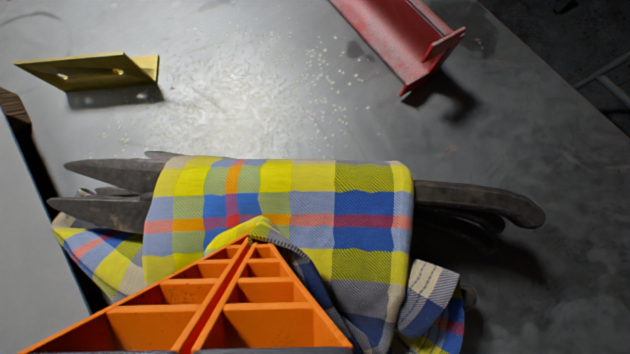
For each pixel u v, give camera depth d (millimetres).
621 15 1304
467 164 204
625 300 176
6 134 198
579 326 173
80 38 248
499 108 216
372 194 131
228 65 235
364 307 136
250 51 238
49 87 234
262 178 134
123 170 152
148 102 227
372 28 234
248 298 88
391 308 132
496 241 188
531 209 132
